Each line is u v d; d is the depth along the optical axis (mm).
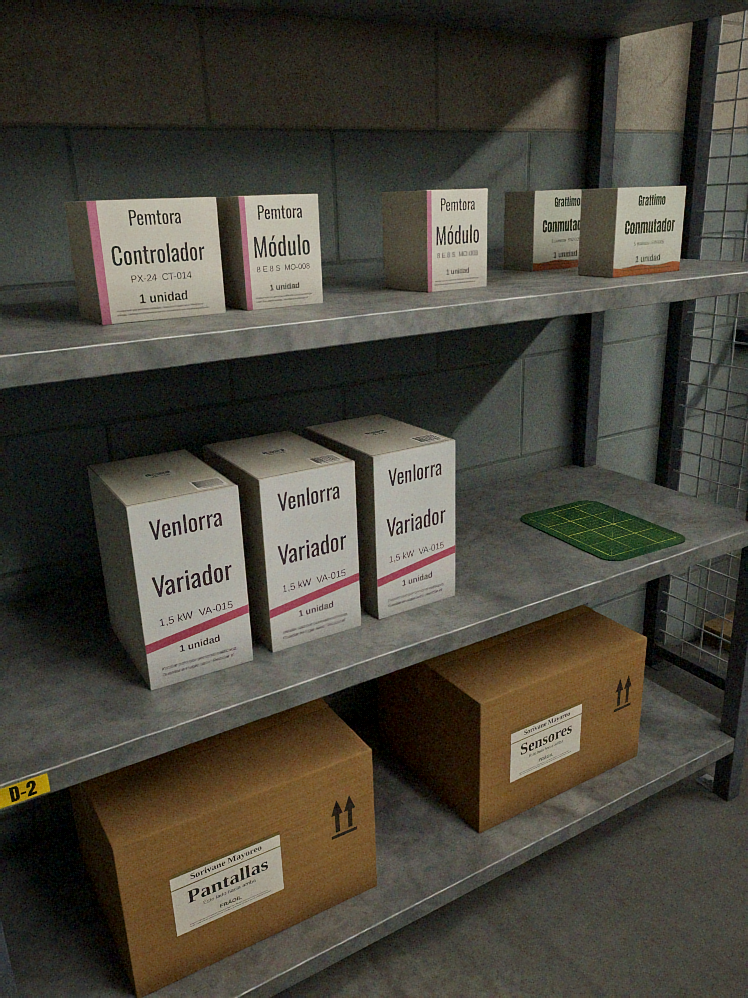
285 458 1097
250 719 999
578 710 1420
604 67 1529
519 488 1667
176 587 996
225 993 1111
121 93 1159
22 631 1170
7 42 1075
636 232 1227
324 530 1082
